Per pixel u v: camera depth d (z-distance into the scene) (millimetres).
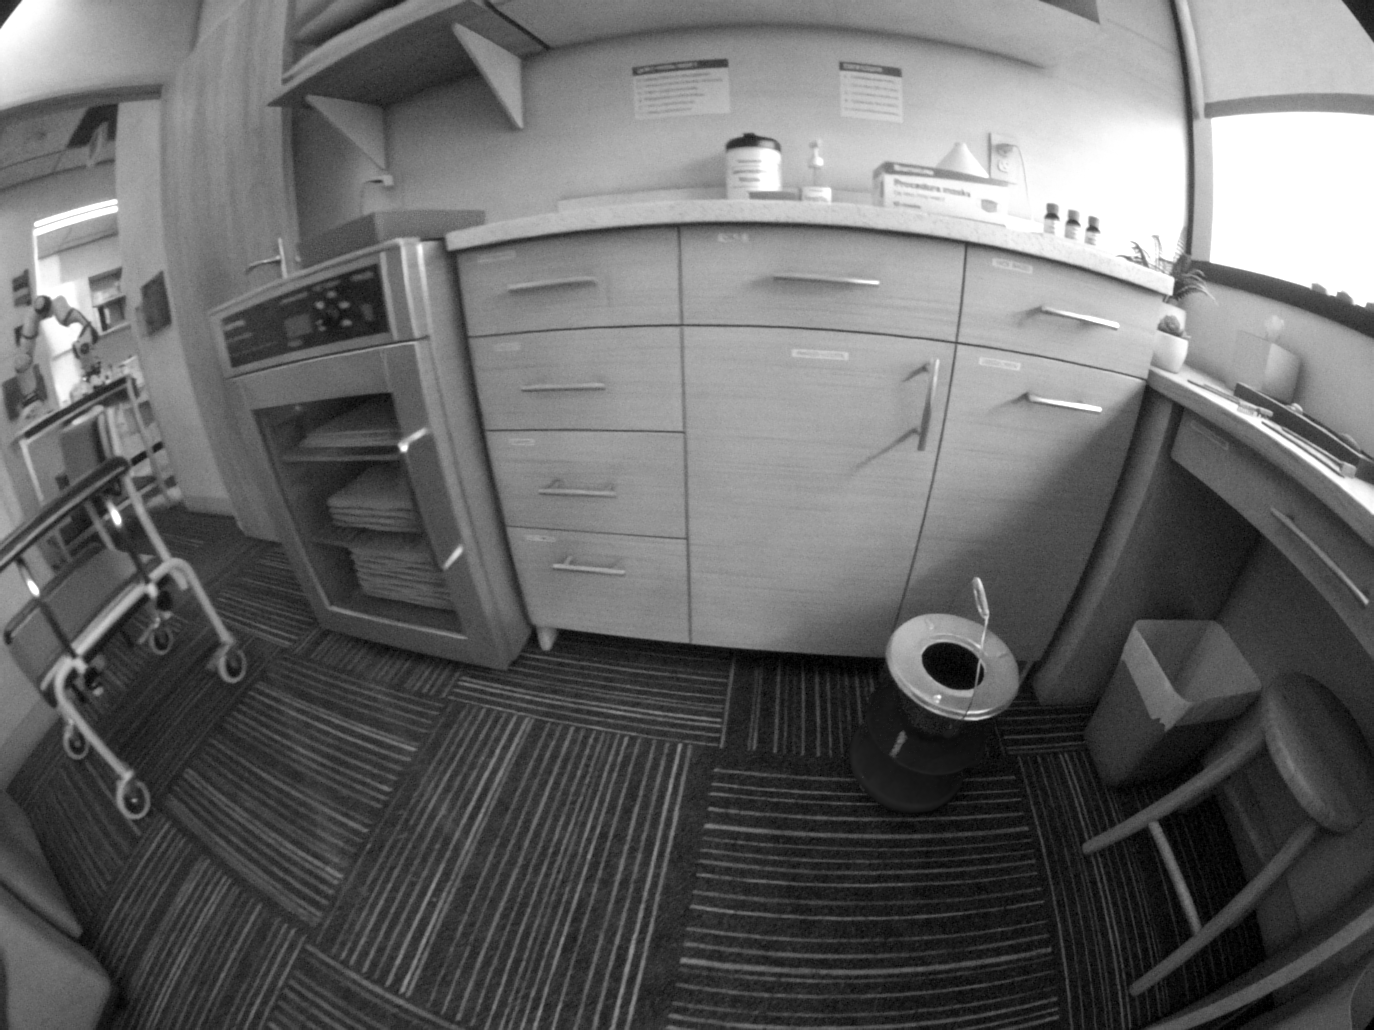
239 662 991
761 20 678
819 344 665
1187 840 510
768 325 665
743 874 677
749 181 796
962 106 713
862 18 611
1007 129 712
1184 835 522
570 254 653
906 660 690
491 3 523
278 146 777
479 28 603
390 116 887
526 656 1124
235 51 582
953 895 591
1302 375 407
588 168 944
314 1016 373
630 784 835
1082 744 784
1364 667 237
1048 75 599
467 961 527
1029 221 800
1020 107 671
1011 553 774
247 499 1515
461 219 710
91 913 283
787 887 651
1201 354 726
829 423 724
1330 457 250
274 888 550
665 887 662
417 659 1104
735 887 658
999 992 425
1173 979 299
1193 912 307
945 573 821
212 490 1792
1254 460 365
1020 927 509
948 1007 430
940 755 644
